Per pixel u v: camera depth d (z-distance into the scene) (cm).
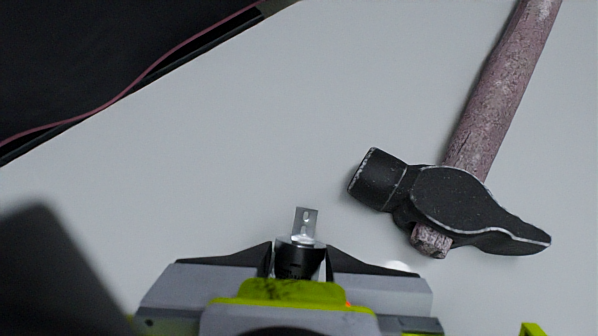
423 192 23.5
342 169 28.6
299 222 20.0
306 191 27.8
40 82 25.4
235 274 14.5
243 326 10.6
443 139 30.1
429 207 23.1
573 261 26.0
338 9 36.3
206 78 32.1
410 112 31.2
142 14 28.1
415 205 23.2
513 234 22.5
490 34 35.4
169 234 26.0
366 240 26.2
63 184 27.4
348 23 35.5
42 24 22.3
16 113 27.0
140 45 29.7
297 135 29.9
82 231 25.9
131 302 24.0
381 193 24.2
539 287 25.1
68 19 23.4
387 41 34.6
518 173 28.9
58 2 22.2
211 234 26.1
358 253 25.8
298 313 10.7
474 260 25.8
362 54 33.8
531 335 13.0
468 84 32.6
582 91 32.7
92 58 26.5
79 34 24.6
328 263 17.9
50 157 28.4
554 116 31.4
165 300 12.7
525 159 29.5
